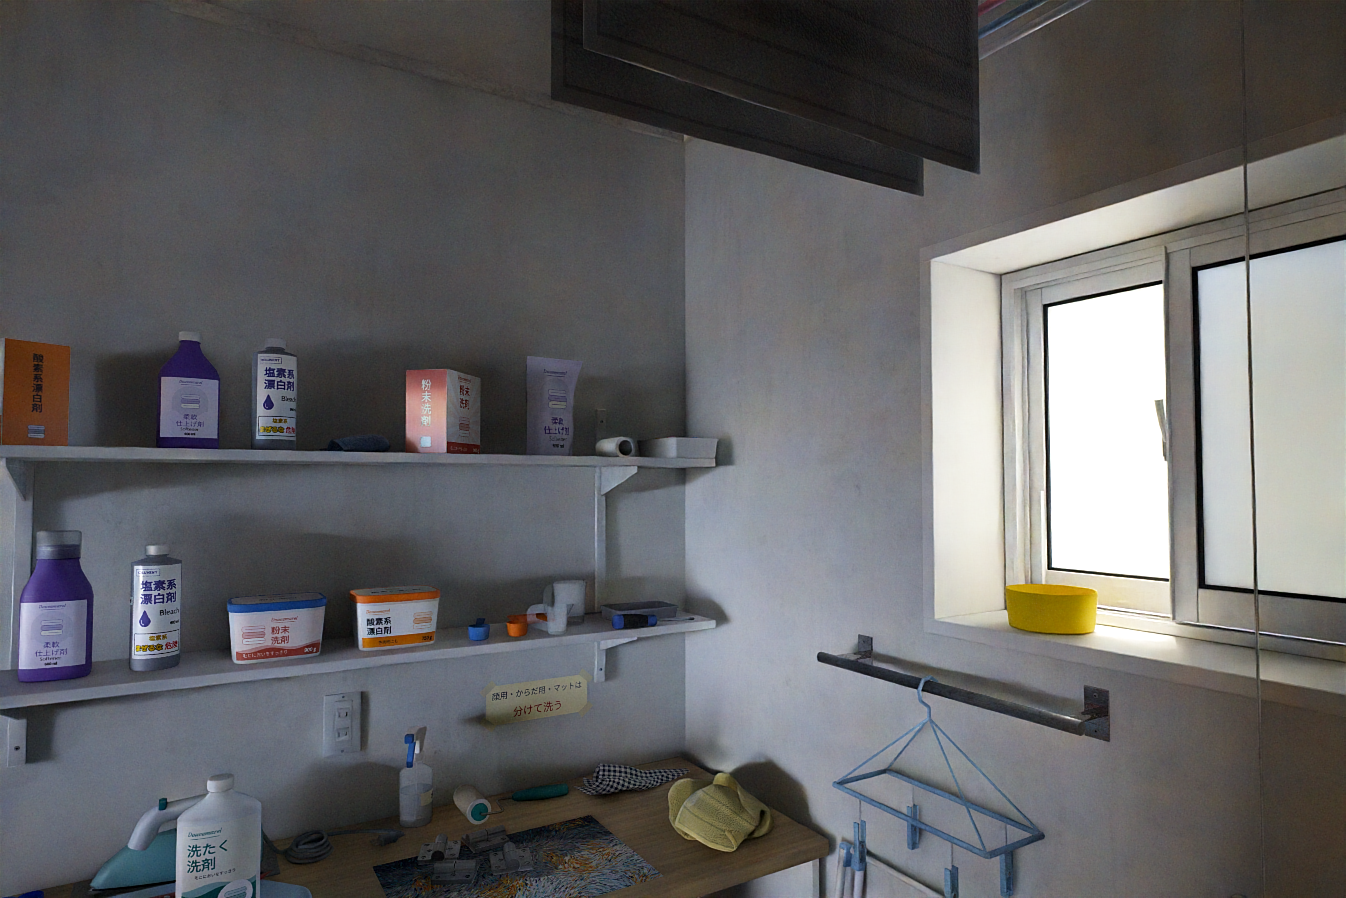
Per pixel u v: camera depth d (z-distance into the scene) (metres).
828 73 0.545
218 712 1.474
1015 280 1.414
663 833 1.543
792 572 1.655
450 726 1.694
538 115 1.841
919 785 1.323
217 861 1.124
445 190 1.724
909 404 1.394
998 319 1.434
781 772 1.674
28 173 1.354
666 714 1.970
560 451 1.696
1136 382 1.279
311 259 1.580
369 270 1.637
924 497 1.347
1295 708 0.902
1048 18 0.695
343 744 1.578
